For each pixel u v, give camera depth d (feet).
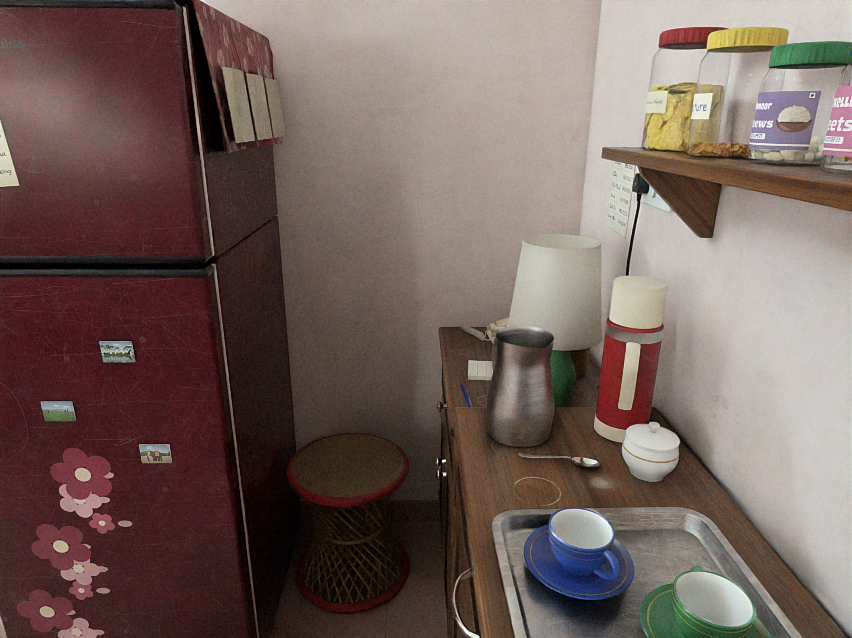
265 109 4.384
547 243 4.149
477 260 5.794
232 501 4.118
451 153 5.444
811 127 1.933
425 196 5.572
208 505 4.115
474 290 5.897
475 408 3.778
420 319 5.990
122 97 3.209
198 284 3.574
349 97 5.262
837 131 1.671
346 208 5.595
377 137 5.383
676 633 2.097
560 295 3.710
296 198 5.554
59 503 4.084
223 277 3.875
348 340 6.051
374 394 6.266
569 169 5.515
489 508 2.808
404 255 5.761
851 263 2.168
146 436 3.920
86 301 3.596
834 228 2.256
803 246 2.435
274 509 5.299
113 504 4.096
